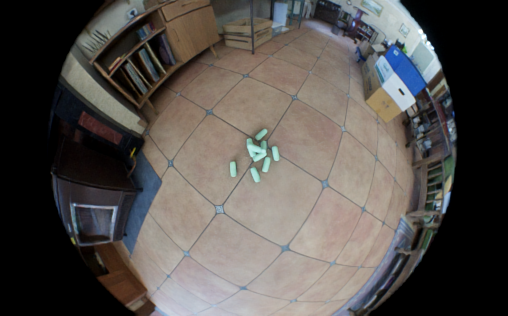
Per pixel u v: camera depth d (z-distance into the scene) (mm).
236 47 1084
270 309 240
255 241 500
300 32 1346
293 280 371
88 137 293
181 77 947
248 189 601
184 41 570
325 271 364
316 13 2027
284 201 571
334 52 1120
